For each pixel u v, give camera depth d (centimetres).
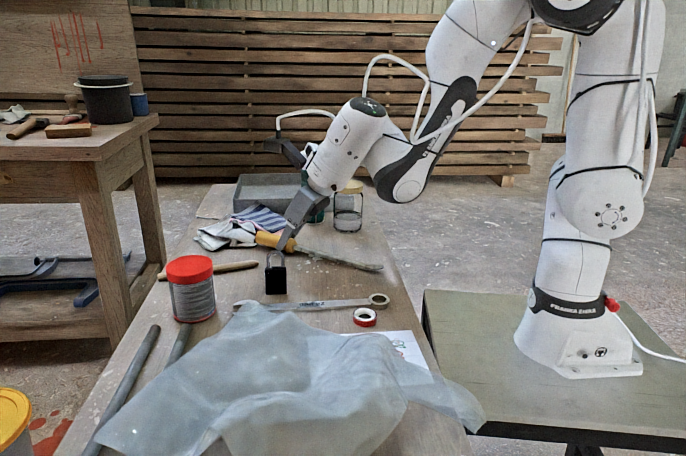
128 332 75.4
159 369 67.3
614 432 75.4
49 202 144.0
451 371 84.8
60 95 330.3
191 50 324.5
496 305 105.6
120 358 69.5
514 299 108.2
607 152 69.9
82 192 143.1
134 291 182.1
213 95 337.5
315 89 340.5
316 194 90.0
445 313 102.2
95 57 179.0
